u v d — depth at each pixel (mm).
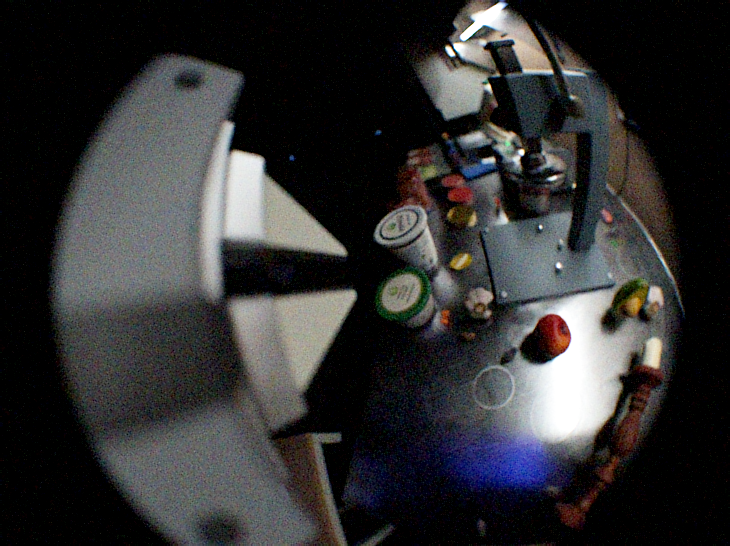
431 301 346
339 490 877
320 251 58
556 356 166
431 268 405
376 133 3500
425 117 1932
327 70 2123
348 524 656
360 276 2031
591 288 169
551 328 171
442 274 405
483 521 99
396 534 503
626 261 116
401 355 363
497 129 500
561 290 211
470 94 509
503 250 324
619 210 123
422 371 320
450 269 399
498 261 321
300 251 52
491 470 155
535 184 144
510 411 193
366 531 579
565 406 136
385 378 354
